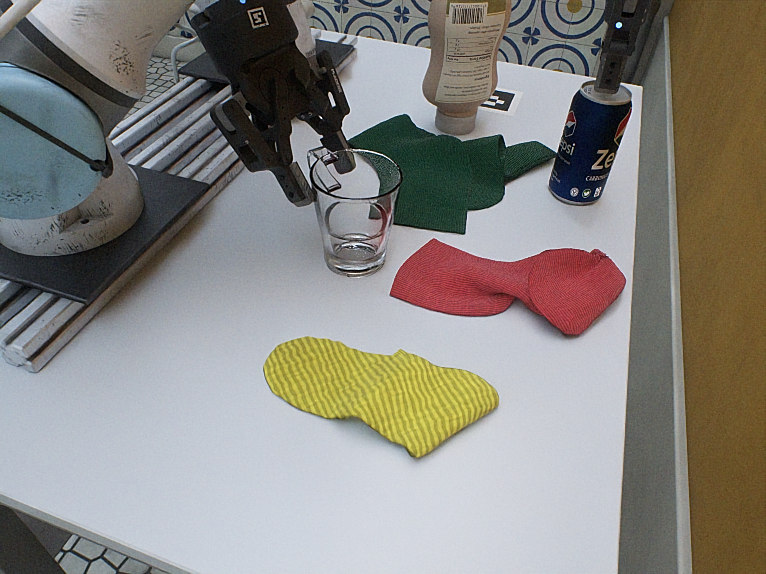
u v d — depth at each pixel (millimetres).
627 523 960
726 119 1075
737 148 967
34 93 310
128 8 325
